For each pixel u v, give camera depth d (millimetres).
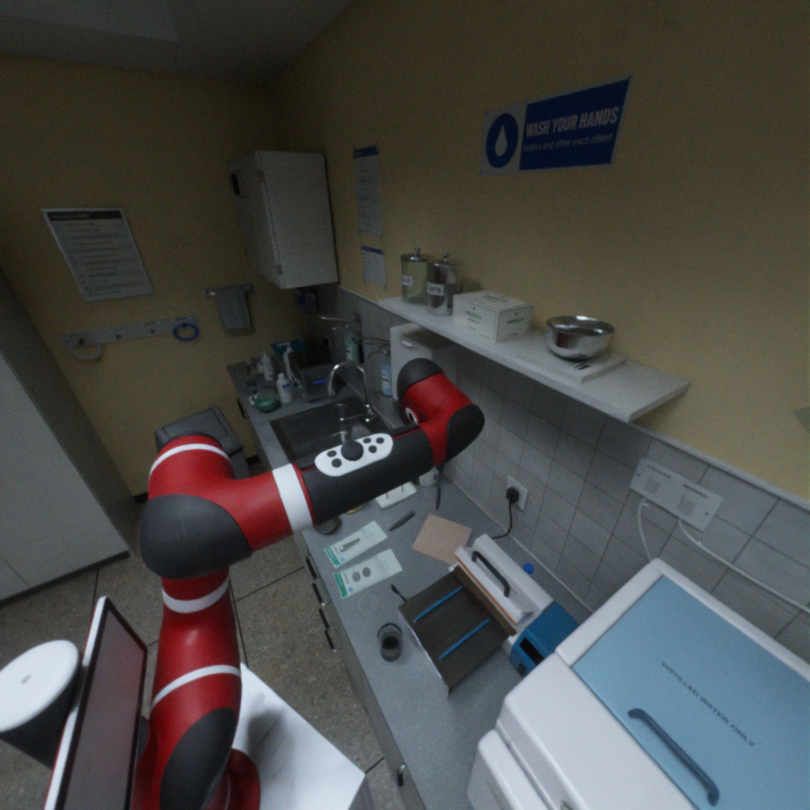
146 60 1592
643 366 693
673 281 618
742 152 504
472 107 867
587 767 456
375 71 1142
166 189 1947
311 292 2255
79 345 2017
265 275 1963
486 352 782
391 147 1185
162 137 1852
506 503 1196
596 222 699
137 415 2342
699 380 628
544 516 1056
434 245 1141
